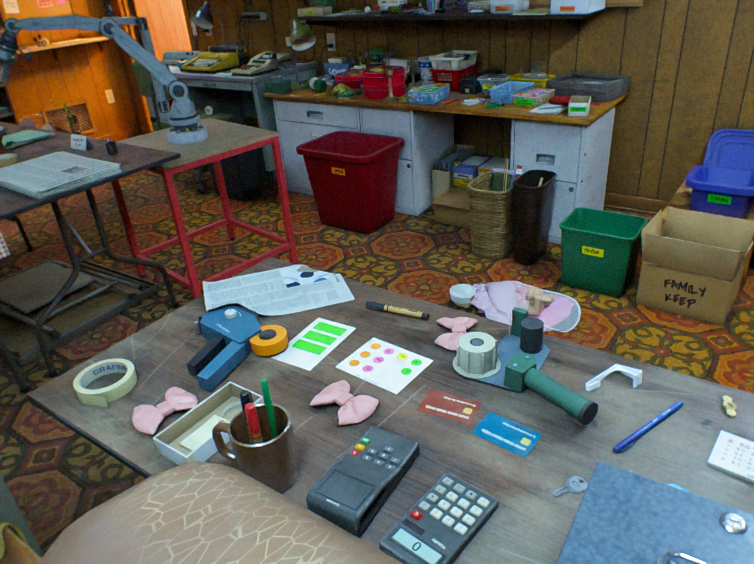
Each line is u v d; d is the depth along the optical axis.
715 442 0.822
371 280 2.854
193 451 0.835
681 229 2.541
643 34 2.955
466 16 3.099
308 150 3.214
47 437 2.034
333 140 3.508
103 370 1.056
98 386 1.032
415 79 3.660
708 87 2.894
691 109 2.977
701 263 2.271
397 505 0.766
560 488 0.769
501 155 3.684
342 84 3.524
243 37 4.484
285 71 3.910
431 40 3.620
